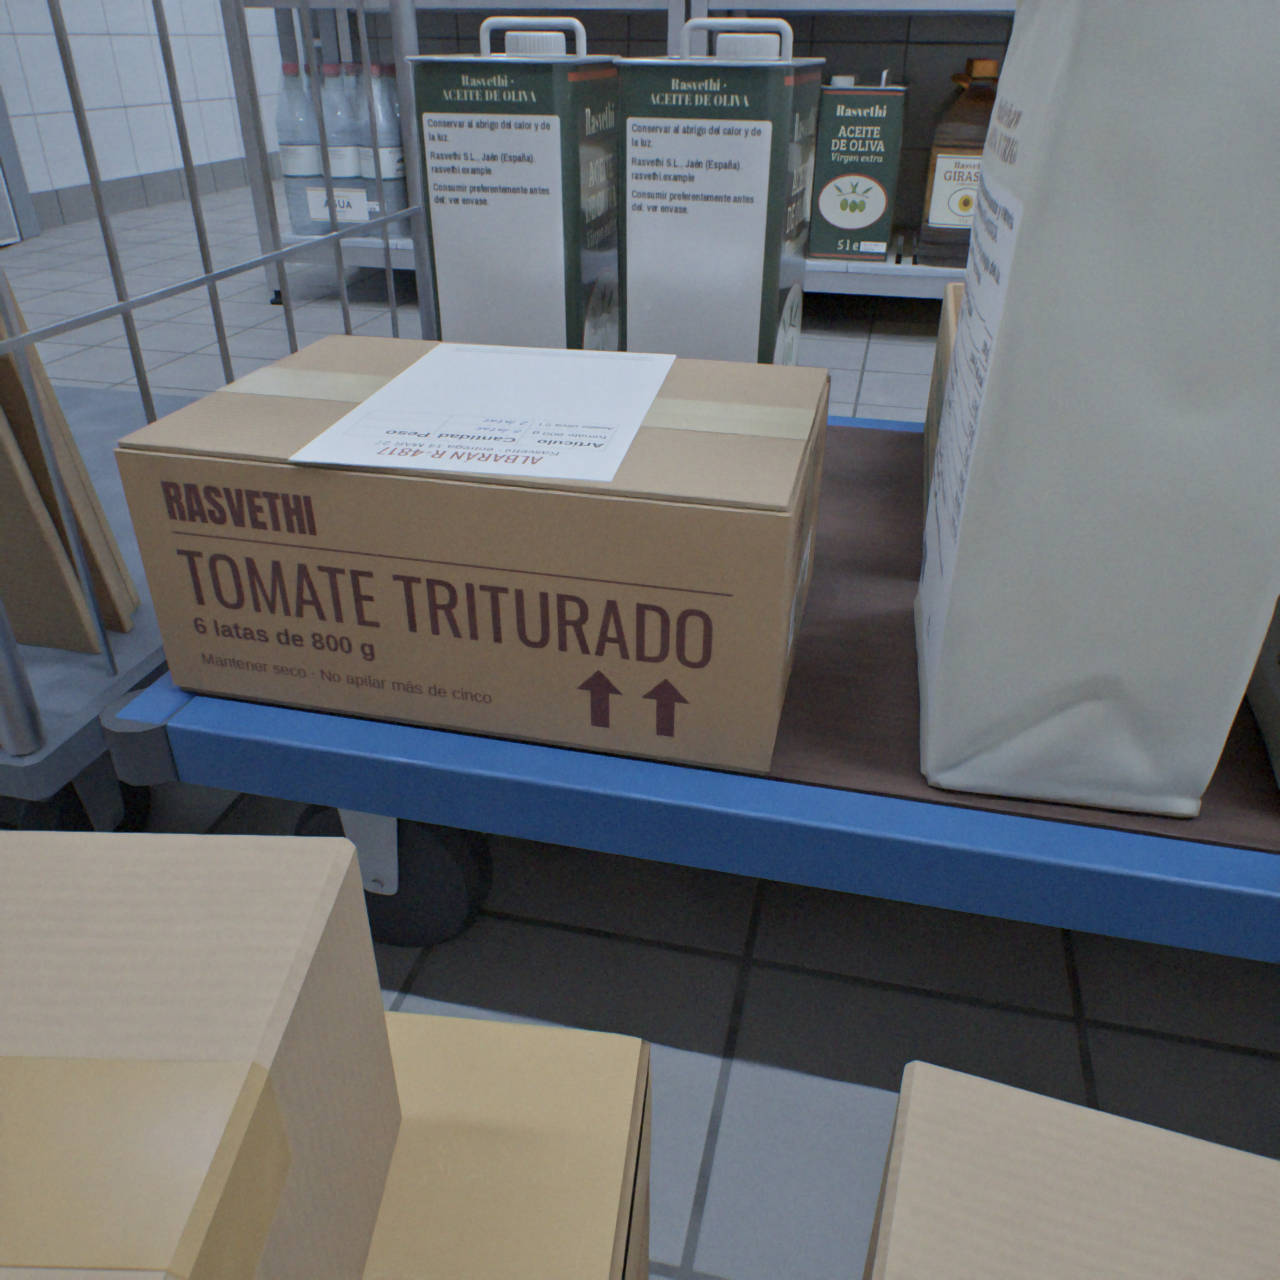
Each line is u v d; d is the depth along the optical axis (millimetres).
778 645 461
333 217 810
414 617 500
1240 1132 560
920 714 537
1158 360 377
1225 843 463
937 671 471
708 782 497
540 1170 326
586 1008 628
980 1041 609
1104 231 362
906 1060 597
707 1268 496
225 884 263
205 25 3662
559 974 650
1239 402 378
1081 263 367
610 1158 329
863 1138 555
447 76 678
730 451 485
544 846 753
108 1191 192
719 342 721
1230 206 350
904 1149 310
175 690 562
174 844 276
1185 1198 298
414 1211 315
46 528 598
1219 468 389
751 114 647
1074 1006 632
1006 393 394
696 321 719
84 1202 191
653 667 482
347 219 2152
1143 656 433
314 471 473
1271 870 447
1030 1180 302
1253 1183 302
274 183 4089
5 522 598
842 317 2193
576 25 740
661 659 479
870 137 1863
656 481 452
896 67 2208
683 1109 569
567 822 505
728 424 518
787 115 649
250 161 2115
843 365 1870
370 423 514
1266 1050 605
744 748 493
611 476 455
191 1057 218
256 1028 225
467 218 719
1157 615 422
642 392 563
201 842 276
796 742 524
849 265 1953
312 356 623
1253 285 359
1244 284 360
